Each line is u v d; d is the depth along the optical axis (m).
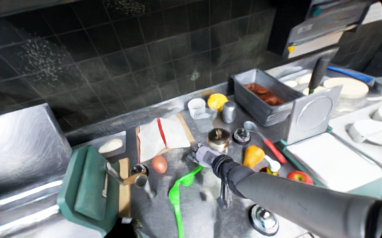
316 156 0.539
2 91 0.595
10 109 0.643
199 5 0.596
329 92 0.499
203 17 0.627
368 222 0.145
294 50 0.758
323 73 0.464
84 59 0.600
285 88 0.681
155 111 0.842
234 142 0.678
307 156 0.544
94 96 0.708
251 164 0.553
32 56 0.550
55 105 0.683
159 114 0.864
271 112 0.625
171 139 0.684
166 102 0.825
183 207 0.520
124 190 0.580
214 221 0.476
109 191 0.504
